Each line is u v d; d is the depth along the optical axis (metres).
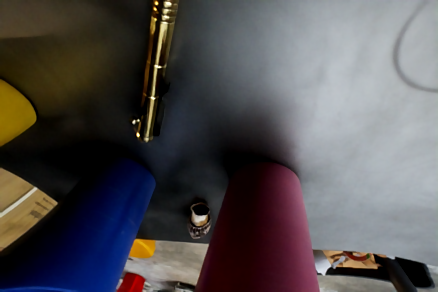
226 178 0.195
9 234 1.094
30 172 0.255
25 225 1.134
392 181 0.161
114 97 0.157
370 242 0.221
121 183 0.180
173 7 0.102
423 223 0.186
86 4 0.118
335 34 0.105
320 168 0.166
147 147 0.187
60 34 0.132
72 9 0.121
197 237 0.249
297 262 0.115
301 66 0.118
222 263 0.117
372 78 0.115
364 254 0.747
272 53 0.117
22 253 0.133
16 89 0.168
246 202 0.142
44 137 0.205
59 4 0.121
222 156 0.177
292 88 0.128
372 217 0.194
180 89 0.142
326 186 0.178
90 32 0.127
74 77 0.151
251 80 0.129
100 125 0.179
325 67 0.116
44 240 0.137
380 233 0.208
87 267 0.136
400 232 0.200
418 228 0.191
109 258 0.149
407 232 0.198
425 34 0.101
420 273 0.734
